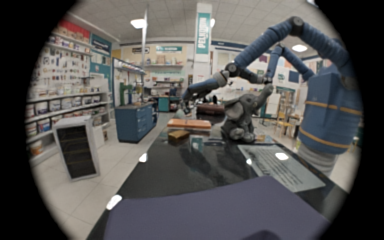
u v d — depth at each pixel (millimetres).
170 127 675
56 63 2913
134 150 2445
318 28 2896
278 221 98
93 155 1444
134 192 247
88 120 1382
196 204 128
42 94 1528
